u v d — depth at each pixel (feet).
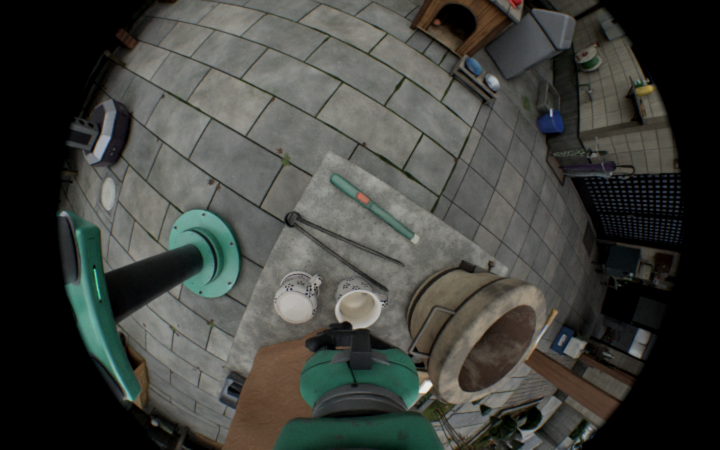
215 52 2.753
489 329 1.275
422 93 3.818
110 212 2.315
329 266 1.402
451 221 4.111
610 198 4.129
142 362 2.364
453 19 3.439
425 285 1.395
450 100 3.968
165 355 2.763
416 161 3.867
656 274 3.167
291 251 1.340
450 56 3.927
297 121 3.338
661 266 2.429
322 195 1.364
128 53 1.811
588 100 3.301
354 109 3.544
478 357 1.153
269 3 2.861
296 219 1.286
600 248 6.535
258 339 1.307
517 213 4.582
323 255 1.389
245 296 3.303
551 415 10.122
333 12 3.251
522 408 6.356
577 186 5.242
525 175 4.605
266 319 1.318
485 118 4.203
